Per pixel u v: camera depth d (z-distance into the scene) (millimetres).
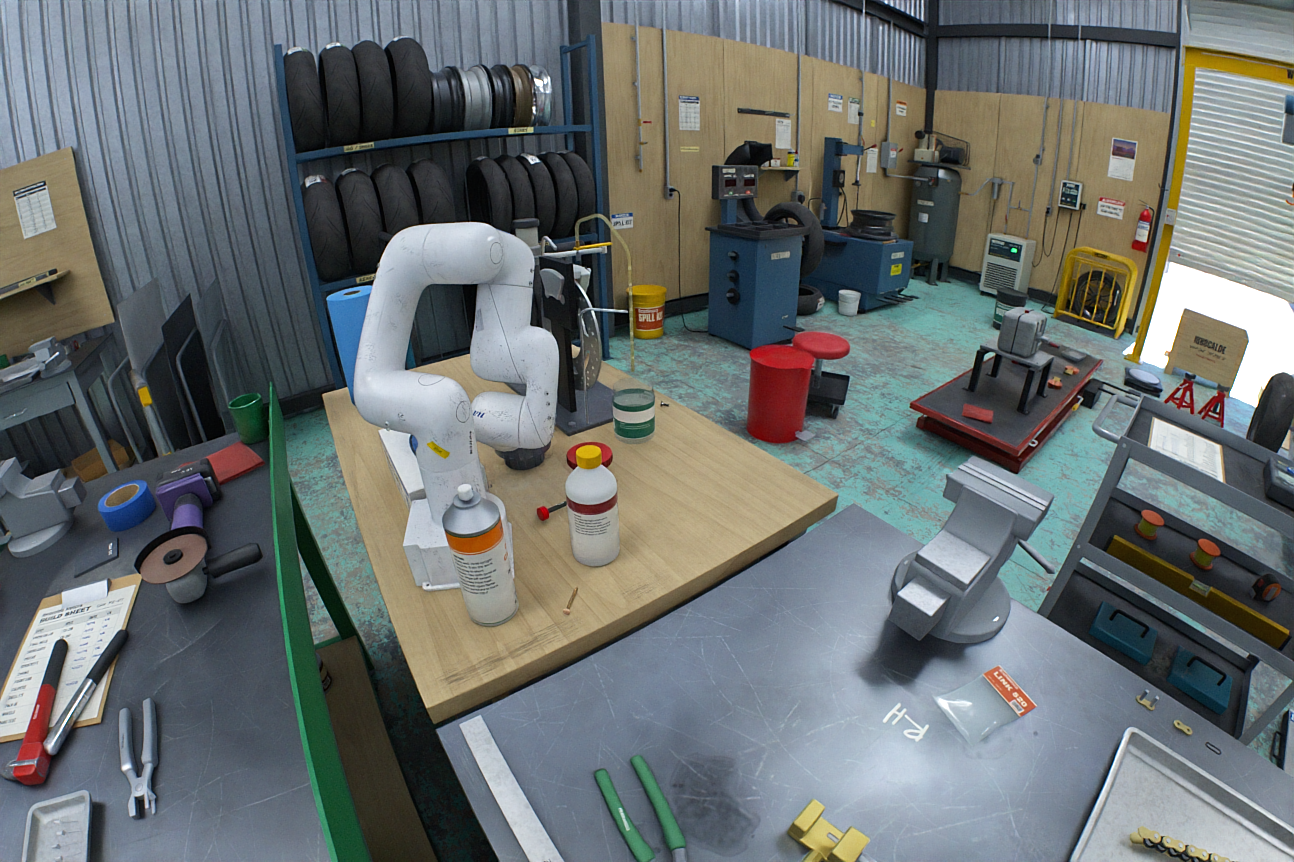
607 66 3429
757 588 686
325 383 3340
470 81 2640
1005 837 350
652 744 497
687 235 4418
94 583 648
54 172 1864
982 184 5367
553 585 710
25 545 709
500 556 611
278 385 3161
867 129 5148
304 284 3039
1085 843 314
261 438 1101
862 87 4806
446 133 2685
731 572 759
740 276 3760
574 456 972
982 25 4530
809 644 596
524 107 2847
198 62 2142
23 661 501
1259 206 2776
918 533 2047
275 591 691
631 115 3695
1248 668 933
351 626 1448
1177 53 2921
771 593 676
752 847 392
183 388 2082
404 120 2501
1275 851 211
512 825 401
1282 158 2420
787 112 4466
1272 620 775
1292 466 806
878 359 3735
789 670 566
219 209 2559
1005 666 522
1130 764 366
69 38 1657
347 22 2500
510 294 709
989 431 2352
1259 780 283
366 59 2226
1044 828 345
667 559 747
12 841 286
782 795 435
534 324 3354
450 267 630
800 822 384
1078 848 301
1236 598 874
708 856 389
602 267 3563
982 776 411
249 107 2419
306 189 2421
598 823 424
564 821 426
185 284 2600
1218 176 3034
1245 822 253
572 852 398
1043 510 526
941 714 485
